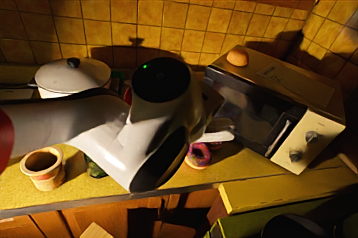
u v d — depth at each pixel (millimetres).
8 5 724
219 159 762
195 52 1019
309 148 673
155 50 963
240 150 817
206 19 918
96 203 590
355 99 828
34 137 209
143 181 231
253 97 692
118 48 915
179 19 890
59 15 777
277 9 962
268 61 875
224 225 612
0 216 521
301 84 748
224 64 766
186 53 1011
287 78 768
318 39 978
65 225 728
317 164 831
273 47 1105
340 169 833
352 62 838
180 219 945
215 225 642
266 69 798
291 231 586
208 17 913
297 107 629
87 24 820
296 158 680
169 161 238
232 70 737
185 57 1025
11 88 858
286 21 1017
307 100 661
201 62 1066
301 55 1072
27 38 805
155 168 231
